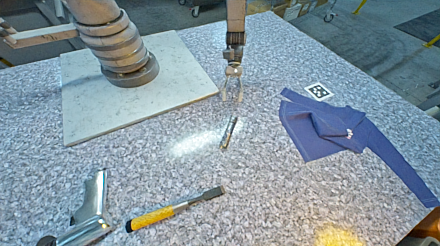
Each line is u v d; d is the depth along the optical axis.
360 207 0.409
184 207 0.383
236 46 0.466
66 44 1.070
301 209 0.403
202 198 0.397
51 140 0.485
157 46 0.737
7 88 0.594
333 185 0.437
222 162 0.463
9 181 0.419
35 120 0.522
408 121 0.564
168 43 0.753
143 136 0.502
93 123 0.503
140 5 2.562
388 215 0.401
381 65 1.889
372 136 0.523
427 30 2.373
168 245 0.356
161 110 0.538
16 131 0.499
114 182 0.425
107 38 0.445
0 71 0.642
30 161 0.449
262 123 0.541
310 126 0.538
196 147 0.487
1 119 0.520
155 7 2.539
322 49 0.791
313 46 0.803
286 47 0.792
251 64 0.711
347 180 0.446
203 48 0.767
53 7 0.981
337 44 2.108
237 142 0.500
